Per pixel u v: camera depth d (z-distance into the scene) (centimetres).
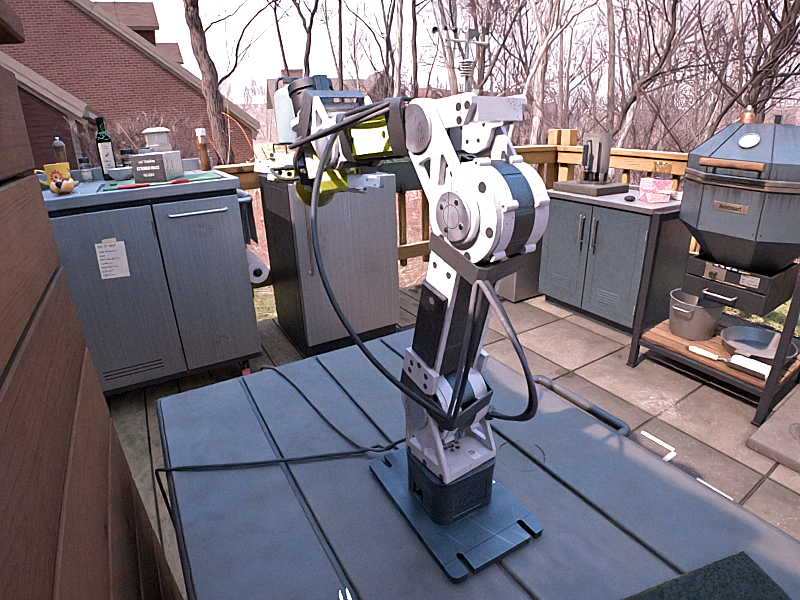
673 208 206.3
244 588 43.9
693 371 196.1
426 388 46.1
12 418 33.1
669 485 54.9
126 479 75.1
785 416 154.1
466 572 44.3
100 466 58.9
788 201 138.3
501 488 55.1
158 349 171.7
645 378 192.9
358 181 72.3
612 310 229.5
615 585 42.6
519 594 42.6
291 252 201.7
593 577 43.7
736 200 148.5
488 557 45.8
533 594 42.6
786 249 146.0
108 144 182.9
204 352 181.8
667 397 178.4
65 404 49.9
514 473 58.9
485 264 43.6
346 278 209.4
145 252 159.1
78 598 35.1
